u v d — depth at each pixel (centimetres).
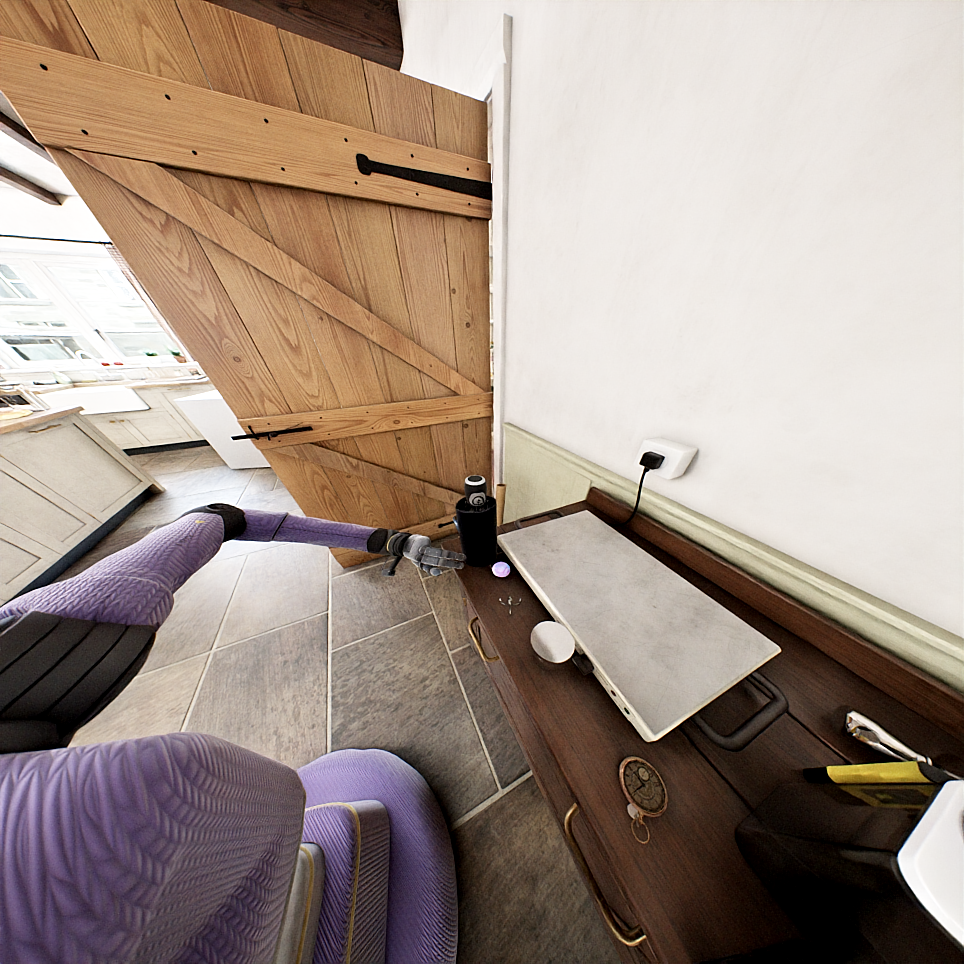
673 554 57.9
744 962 20.5
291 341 78.4
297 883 36.8
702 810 27.4
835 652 39.2
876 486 34.1
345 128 59.6
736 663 36.2
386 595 127.9
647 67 40.2
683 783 29.1
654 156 42.9
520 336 88.2
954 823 16.1
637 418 60.5
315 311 76.9
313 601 125.5
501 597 50.1
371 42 90.6
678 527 59.1
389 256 76.8
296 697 92.0
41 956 10.0
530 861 62.7
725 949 21.3
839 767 26.6
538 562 52.8
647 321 51.9
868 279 30.0
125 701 91.8
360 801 56.5
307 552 154.4
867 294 30.3
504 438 122.9
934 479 30.4
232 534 46.1
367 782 64.3
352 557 137.4
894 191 27.1
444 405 109.8
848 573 38.9
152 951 15.1
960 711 30.9
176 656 104.6
